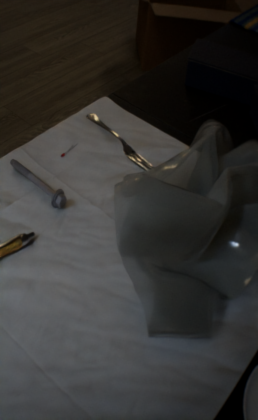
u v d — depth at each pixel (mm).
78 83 2404
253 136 683
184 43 2442
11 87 2353
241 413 370
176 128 691
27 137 2045
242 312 449
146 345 423
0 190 575
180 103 744
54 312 448
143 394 386
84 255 503
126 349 420
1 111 2190
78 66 2541
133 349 420
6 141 2019
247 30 988
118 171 611
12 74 2452
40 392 386
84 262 496
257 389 380
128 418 370
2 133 2061
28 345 419
